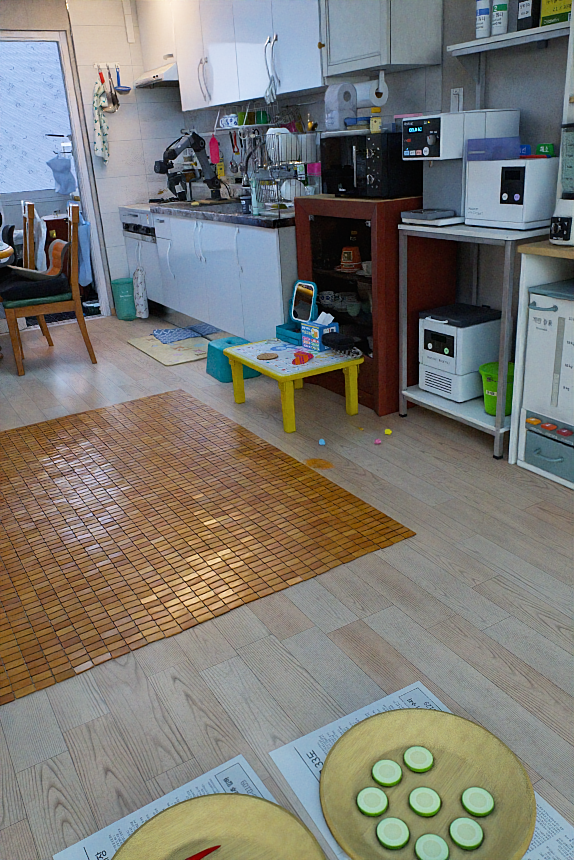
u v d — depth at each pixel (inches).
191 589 80.45
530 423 98.49
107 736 61.06
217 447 117.83
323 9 125.14
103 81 196.44
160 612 76.68
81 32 191.46
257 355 129.77
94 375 161.60
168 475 108.88
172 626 74.27
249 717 62.08
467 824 50.55
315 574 81.53
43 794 55.89
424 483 101.51
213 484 104.97
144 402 141.32
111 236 212.14
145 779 56.62
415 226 110.11
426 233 108.56
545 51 102.52
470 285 125.05
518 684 63.73
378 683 64.96
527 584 77.58
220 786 55.49
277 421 127.73
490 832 50.21
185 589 80.37
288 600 77.60
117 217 211.34
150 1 186.34
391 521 91.65
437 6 116.13
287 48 137.84
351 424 124.17
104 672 68.64
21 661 70.58
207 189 201.76
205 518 95.49
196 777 56.50
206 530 92.61
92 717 63.24
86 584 82.55
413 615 73.82
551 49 101.60
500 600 75.25
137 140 207.53
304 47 132.99
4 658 71.18
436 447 112.85
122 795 55.34
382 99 126.00
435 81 121.93
